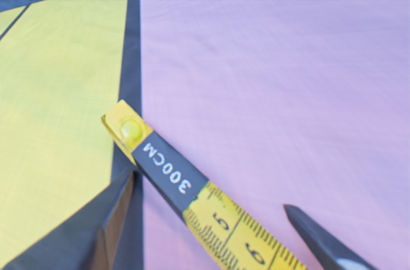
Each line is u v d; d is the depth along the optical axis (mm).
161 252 87
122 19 255
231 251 67
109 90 172
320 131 97
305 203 82
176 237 89
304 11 153
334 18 138
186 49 172
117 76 181
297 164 91
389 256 66
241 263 64
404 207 72
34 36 329
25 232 115
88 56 223
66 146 147
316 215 78
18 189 137
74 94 186
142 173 111
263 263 63
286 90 116
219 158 105
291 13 156
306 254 73
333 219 76
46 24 348
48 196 125
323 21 140
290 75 122
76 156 138
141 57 187
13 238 115
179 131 123
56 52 259
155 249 89
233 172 98
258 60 137
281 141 100
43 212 119
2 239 117
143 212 100
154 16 231
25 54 292
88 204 77
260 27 158
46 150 151
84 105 170
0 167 157
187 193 85
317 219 77
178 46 178
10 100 220
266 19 162
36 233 112
